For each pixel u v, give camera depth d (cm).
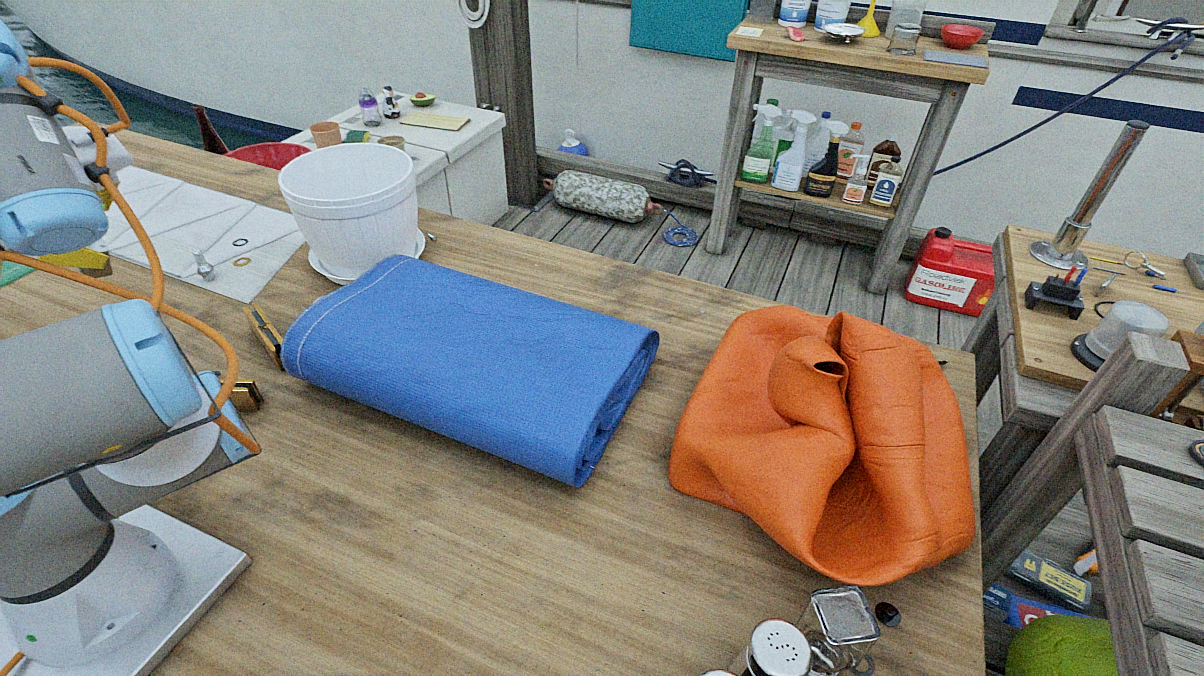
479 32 236.0
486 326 80.0
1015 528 76.8
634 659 57.6
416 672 56.4
